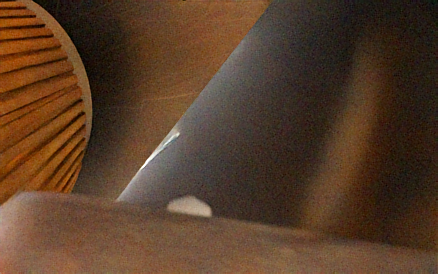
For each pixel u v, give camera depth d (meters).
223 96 0.138
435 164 0.140
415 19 0.208
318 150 0.112
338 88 0.137
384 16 0.190
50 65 0.278
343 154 0.114
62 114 0.272
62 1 0.307
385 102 0.140
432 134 0.150
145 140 0.314
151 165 0.121
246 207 0.094
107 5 0.303
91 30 0.307
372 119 0.130
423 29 0.208
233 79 0.148
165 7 0.298
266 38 0.171
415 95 0.157
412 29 0.197
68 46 0.304
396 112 0.140
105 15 0.304
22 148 0.232
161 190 0.104
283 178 0.102
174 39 0.300
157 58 0.304
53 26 0.303
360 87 0.141
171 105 0.308
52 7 0.309
